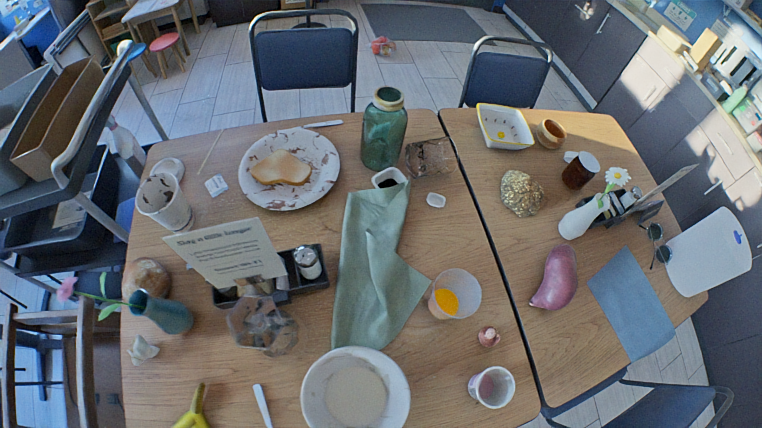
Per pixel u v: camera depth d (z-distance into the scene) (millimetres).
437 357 478
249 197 551
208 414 372
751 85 923
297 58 880
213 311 457
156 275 425
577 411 1093
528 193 629
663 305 582
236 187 579
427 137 715
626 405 1111
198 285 473
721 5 1022
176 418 355
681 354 1270
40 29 1331
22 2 909
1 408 338
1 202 336
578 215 576
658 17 1596
